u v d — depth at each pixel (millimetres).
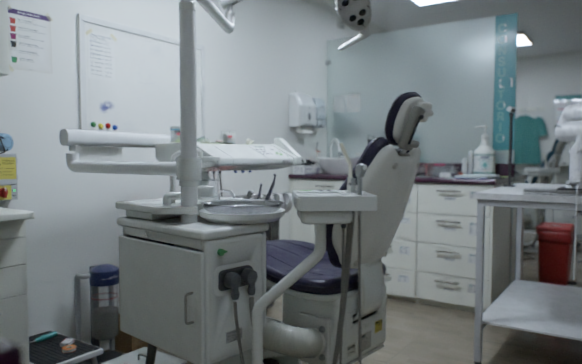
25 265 2017
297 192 1694
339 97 4657
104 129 2761
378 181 1845
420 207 3652
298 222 4249
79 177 2658
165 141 2744
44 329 2523
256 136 3887
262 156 2550
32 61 2433
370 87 4481
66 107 2586
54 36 2522
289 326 1896
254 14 3822
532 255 5546
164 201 1908
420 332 3106
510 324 2567
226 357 1751
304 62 4414
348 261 1670
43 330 2519
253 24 3816
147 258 1875
